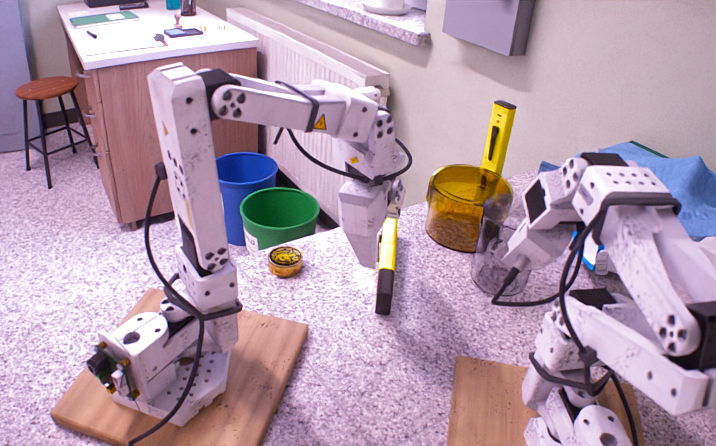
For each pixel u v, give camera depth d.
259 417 0.409
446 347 0.510
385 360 0.490
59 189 2.422
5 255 1.955
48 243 2.050
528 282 0.606
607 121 1.058
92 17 2.298
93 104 1.959
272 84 0.382
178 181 0.349
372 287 0.581
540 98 1.196
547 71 1.157
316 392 0.453
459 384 0.453
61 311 0.506
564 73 1.119
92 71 1.759
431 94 1.525
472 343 0.516
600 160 0.332
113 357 0.353
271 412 0.417
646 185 0.304
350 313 0.543
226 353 0.445
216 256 0.376
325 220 2.308
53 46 2.817
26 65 2.521
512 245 0.413
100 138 1.982
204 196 0.345
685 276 0.274
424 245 0.656
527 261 0.406
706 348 0.228
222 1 2.749
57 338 0.474
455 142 1.491
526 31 1.162
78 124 3.098
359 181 0.462
